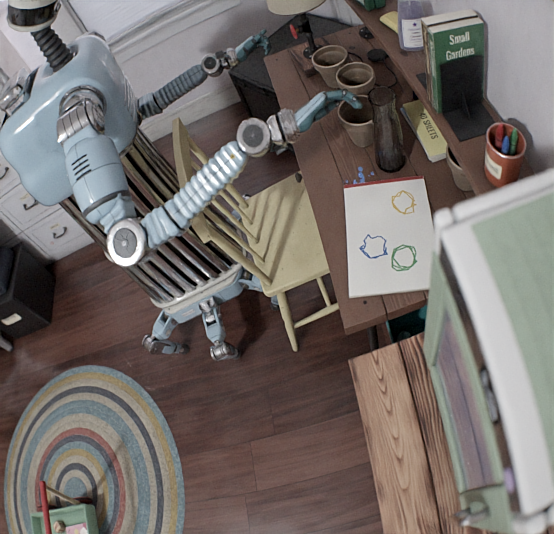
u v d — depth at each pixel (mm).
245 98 2105
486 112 726
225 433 1621
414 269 844
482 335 317
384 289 852
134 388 1868
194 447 1639
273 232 1405
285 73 1310
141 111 1310
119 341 2026
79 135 815
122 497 1636
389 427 660
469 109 746
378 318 846
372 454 650
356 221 950
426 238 863
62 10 1790
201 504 1514
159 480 1619
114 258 835
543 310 295
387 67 1141
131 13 1945
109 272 2267
